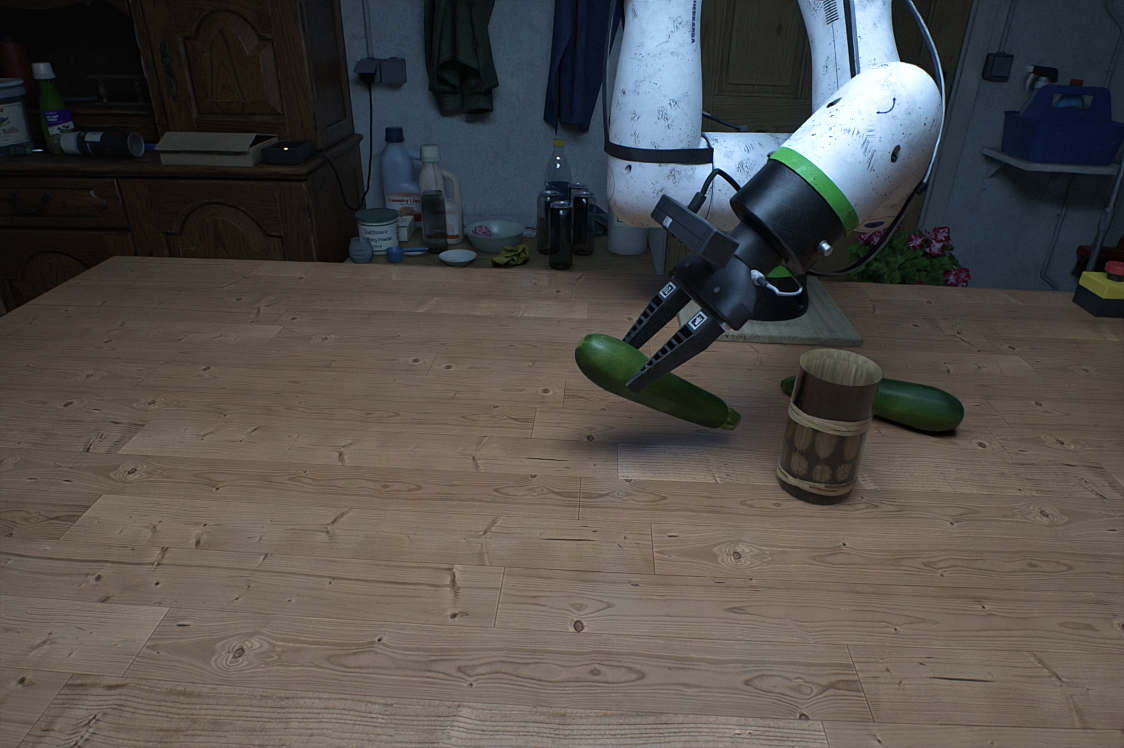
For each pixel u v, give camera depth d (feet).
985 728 1.516
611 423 2.601
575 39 6.687
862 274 6.769
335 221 6.751
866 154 1.953
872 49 2.396
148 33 5.891
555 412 2.661
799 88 6.990
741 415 2.671
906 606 1.832
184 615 1.750
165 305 3.481
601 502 2.192
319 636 1.706
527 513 2.138
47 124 6.251
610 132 3.086
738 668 1.652
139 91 6.585
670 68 2.833
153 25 5.856
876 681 1.624
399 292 3.693
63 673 1.584
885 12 2.449
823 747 1.475
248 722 1.495
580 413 2.659
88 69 6.979
